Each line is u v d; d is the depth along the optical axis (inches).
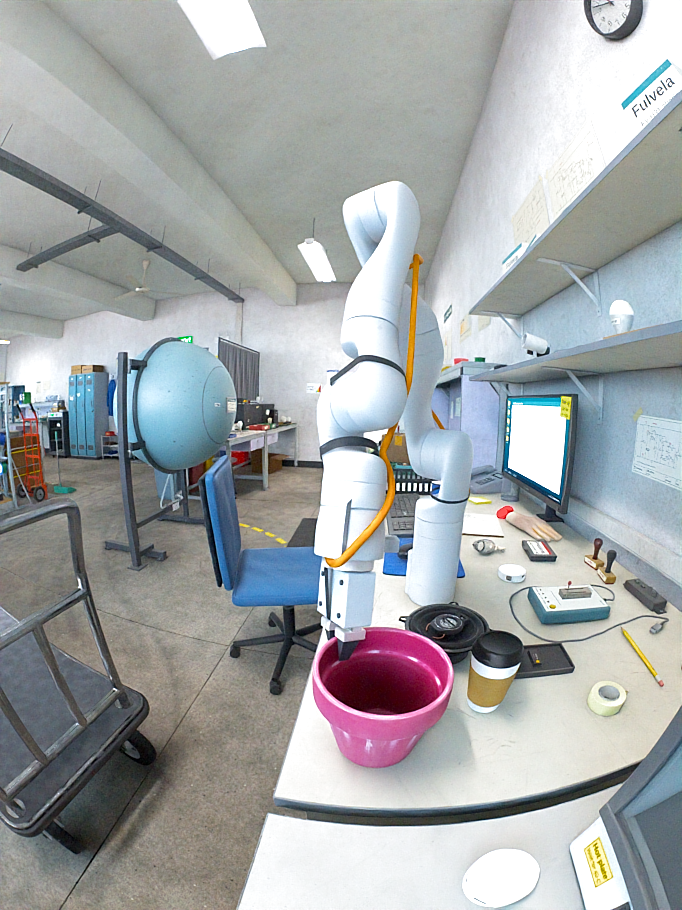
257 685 48.46
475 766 10.63
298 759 11.46
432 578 24.39
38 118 36.73
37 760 13.87
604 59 14.03
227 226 115.03
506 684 13.20
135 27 23.17
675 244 18.33
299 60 46.28
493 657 13.14
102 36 21.34
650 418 25.92
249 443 153.35
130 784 24.16
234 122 67.75
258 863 5.94
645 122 10.07
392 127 73.15
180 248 152.77
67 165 63.54
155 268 174.33
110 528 108.74
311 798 9.38
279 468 230.97
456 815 9.22
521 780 9.29
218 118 64.69
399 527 40.85
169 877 12.80
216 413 93.18
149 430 83.71
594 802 6.78
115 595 68.21
